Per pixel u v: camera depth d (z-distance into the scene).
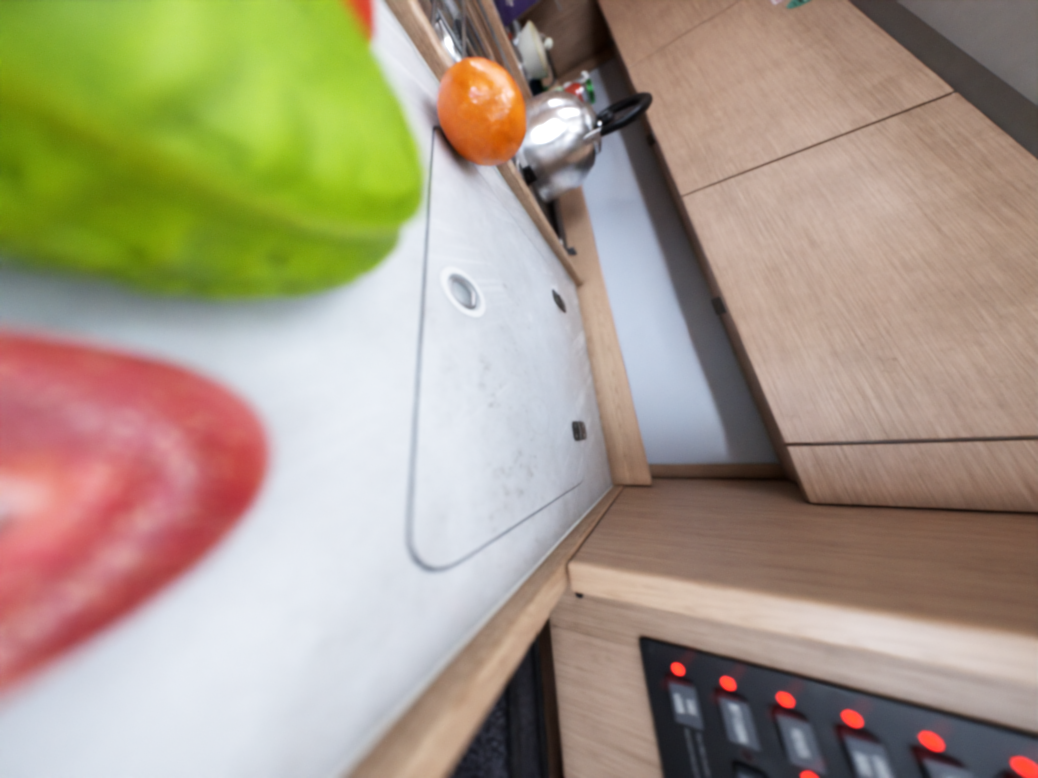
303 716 0.079
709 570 0.186
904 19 0.422
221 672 0.068
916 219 0.340
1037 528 0.219
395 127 0.070
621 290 0.689
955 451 0.276
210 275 0.061
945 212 0.330
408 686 0.105
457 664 0.119
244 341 0.088
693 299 0.603
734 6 0.564
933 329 0.307
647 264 0.677
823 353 0.344
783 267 0.391
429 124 0.225
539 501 0.232
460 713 0.101
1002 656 0.117
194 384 0.061
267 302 0.096
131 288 0.064
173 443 0.054
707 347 0.563
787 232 0.401
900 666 0.142
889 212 0.354
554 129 0.454
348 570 0.097
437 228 0.198
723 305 0.440
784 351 0.363
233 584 0.073
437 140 0.230
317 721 0.081
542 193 0.551
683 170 0.509
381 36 0.195
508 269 0.298
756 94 0.486
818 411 0.331
